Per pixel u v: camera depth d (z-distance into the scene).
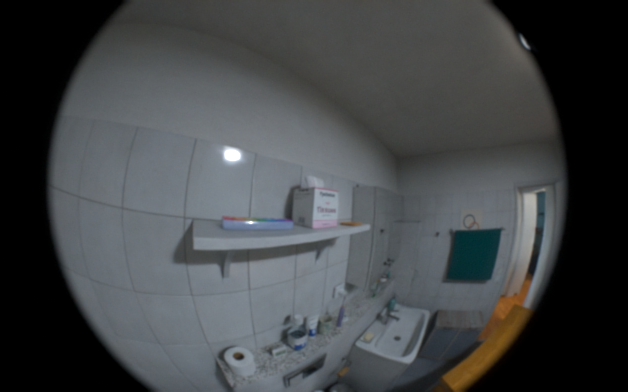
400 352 0.450
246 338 0.350
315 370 0.332
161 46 0.189
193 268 0.305
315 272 0.629
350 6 0.237
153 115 0.245
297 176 0.594
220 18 0.250
